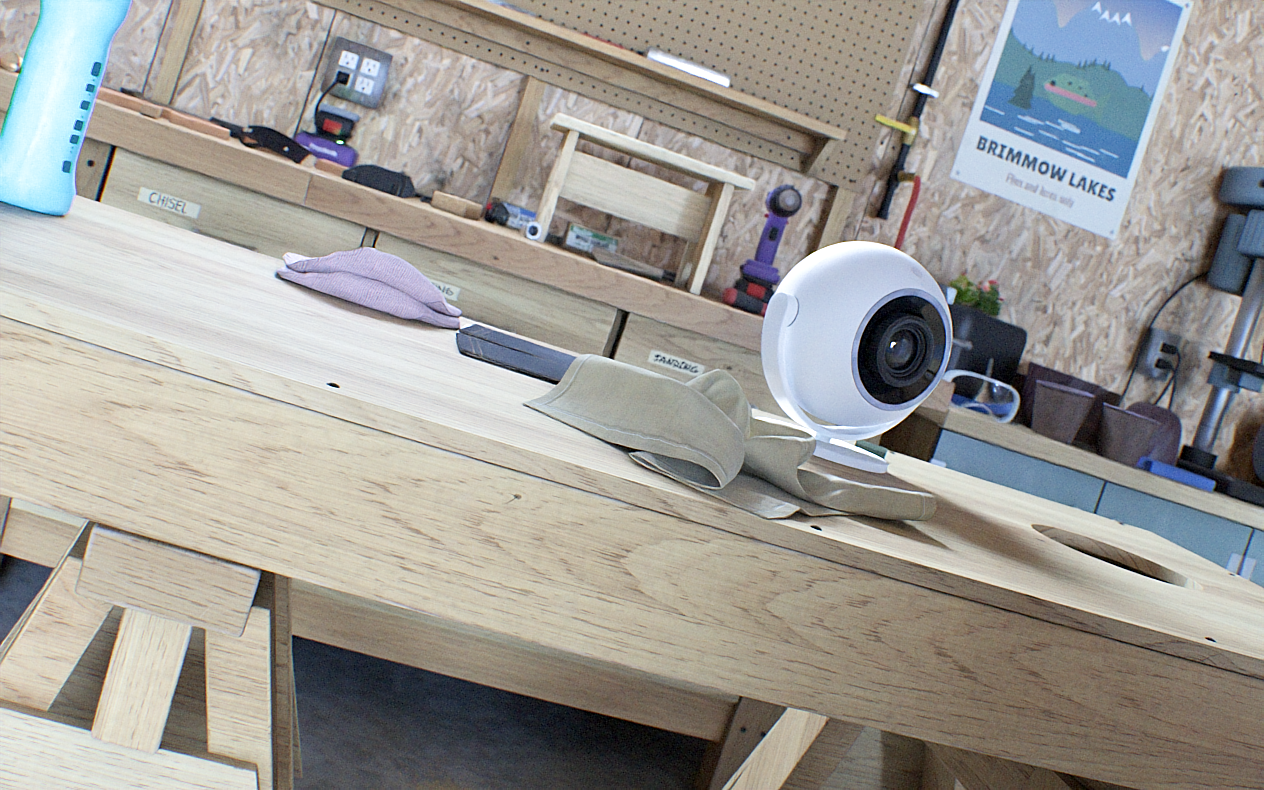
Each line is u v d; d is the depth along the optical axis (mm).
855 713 807
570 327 2415
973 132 3193
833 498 899
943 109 3171
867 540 824
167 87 2773
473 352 1054
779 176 3111
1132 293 3338
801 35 3033
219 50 2822
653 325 2446
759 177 3102
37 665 756
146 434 701
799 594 789
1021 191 3238
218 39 2818
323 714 2439
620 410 876
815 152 3035
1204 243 3362
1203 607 1026
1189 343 3390
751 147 3044
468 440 737
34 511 2286
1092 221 3287
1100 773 849
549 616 760
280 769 1215
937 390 2484
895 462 1345
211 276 1006
